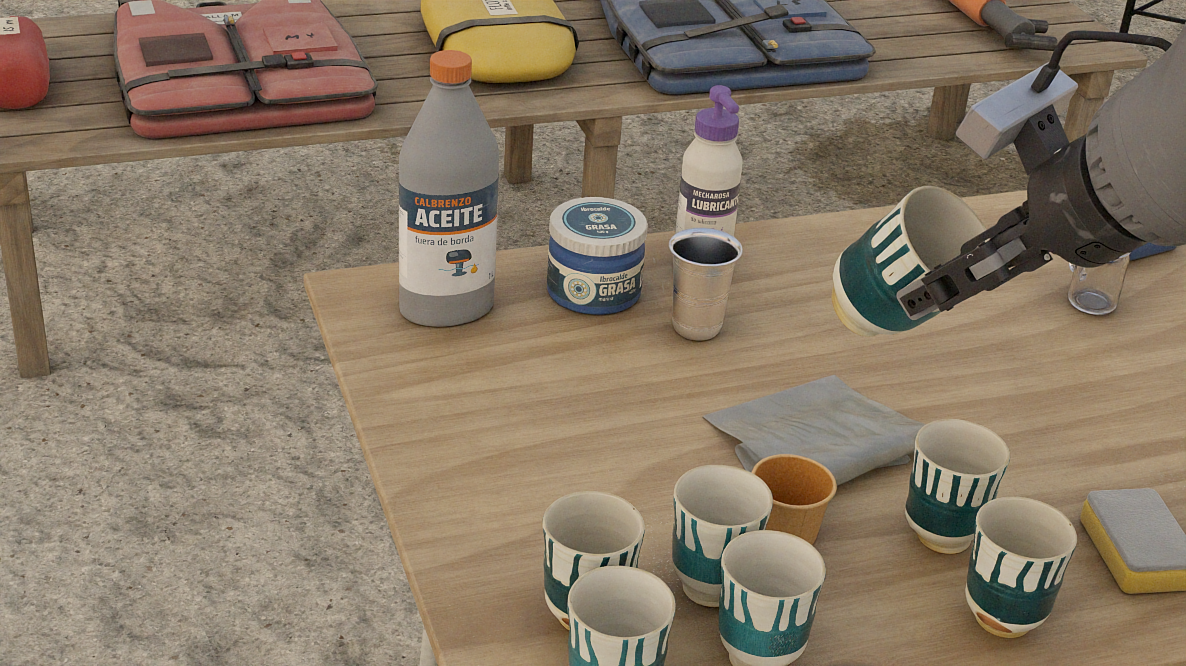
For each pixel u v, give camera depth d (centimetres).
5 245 276.4
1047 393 170.9
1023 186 371.8
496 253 187.0
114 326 305.6
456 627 137.9
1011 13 327.2
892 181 370.0
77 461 273.2
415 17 323.3
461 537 147.2
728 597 131.4
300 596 250.3
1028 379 172.8
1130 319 183.6
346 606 249.1
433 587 141.7
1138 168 95.3
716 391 167.7
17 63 276.6
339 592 251.5
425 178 164.3
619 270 175.1
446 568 143.7
